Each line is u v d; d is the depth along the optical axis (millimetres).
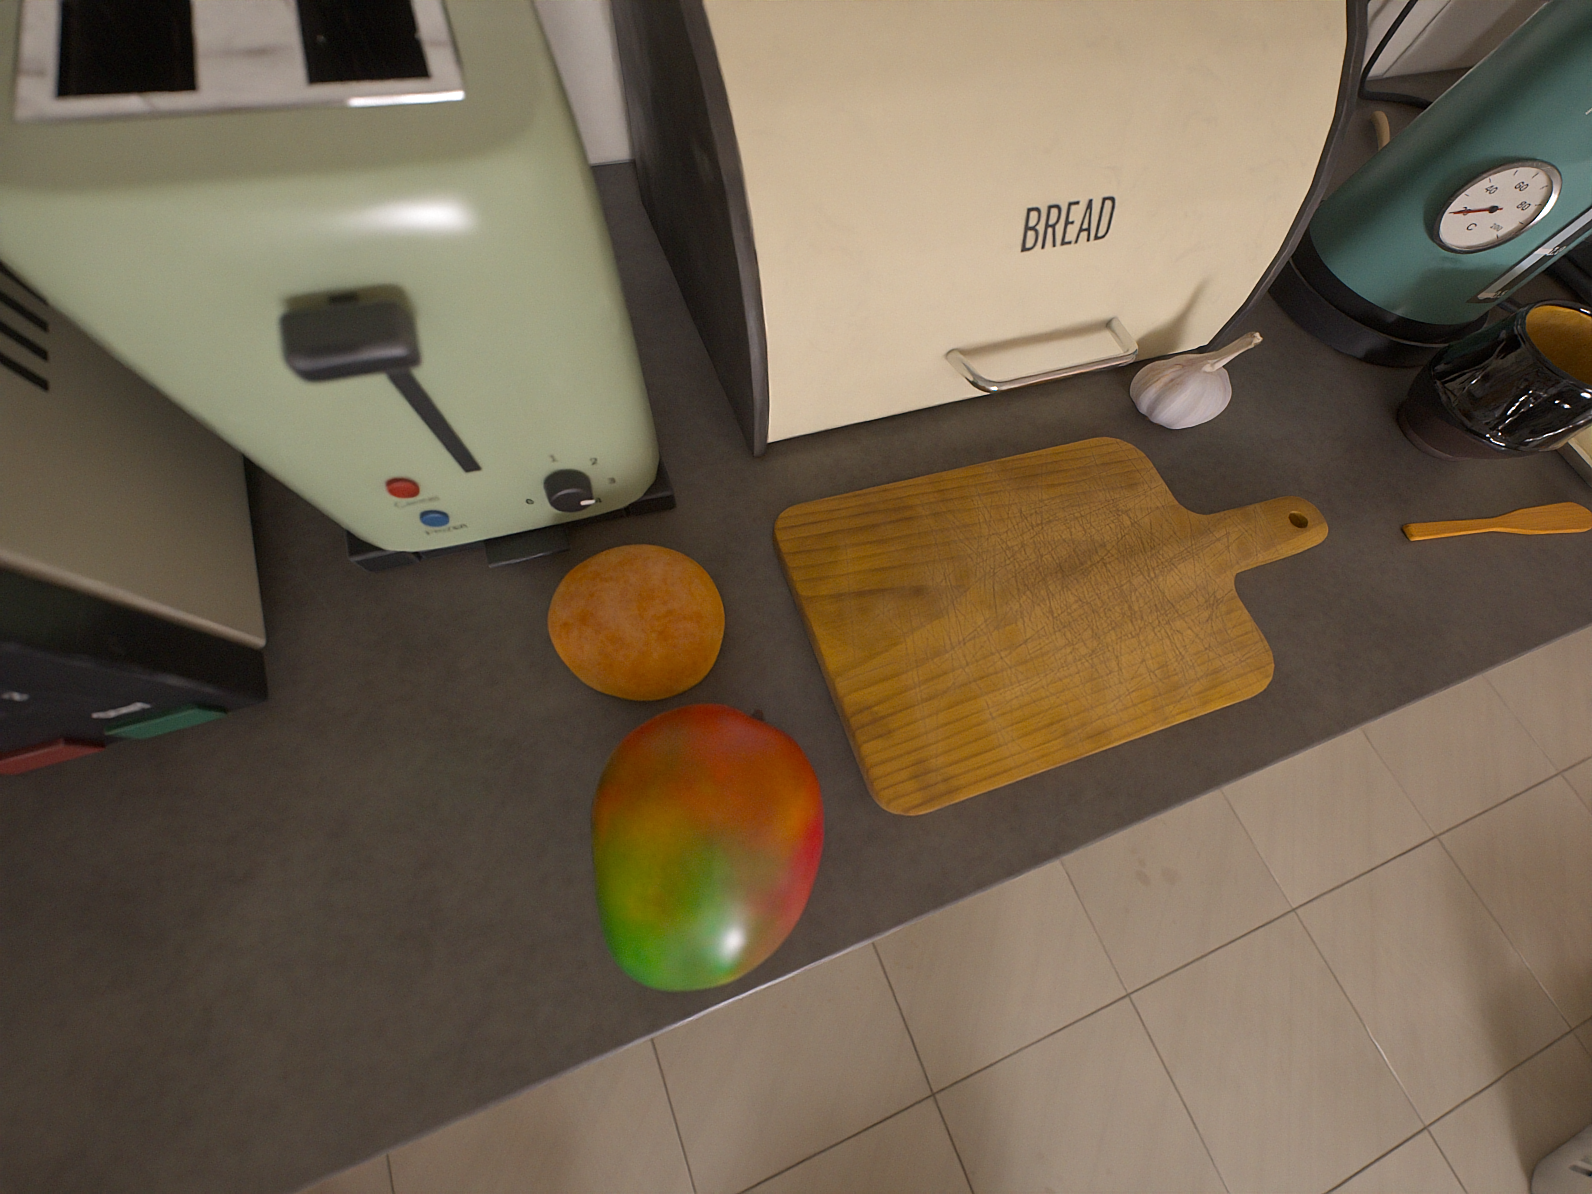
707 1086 979
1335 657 344
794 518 317
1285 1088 1072
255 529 300
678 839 193
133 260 140
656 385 360
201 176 134
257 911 243
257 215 140
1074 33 259
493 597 301
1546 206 336
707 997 250
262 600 288
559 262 174
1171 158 294
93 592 196
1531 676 1453
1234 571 336
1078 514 338
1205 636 319
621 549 267
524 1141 927
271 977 236
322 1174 217
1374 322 421
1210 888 1184
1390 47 559
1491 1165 1064
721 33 223
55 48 143
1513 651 360
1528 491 410
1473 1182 1052
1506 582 379
